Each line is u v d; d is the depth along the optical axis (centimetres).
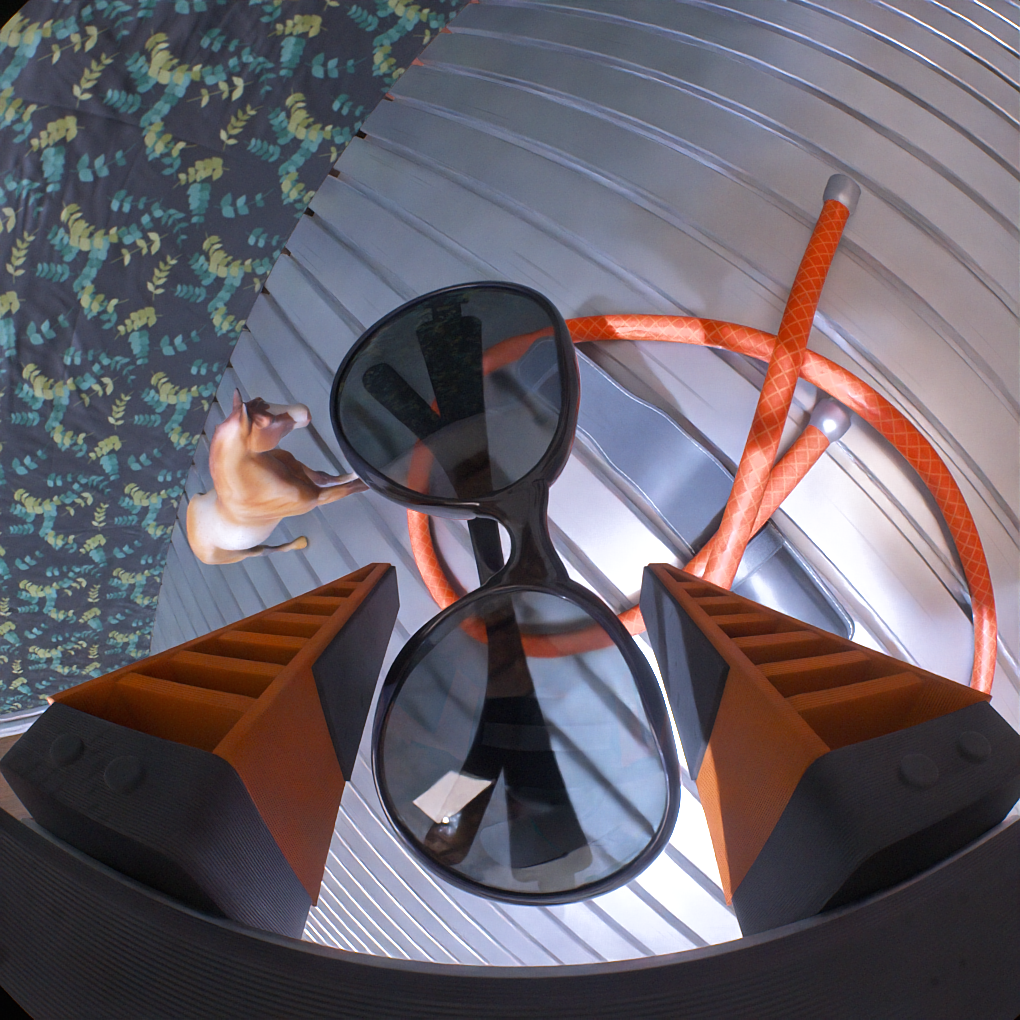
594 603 7.9
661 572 9.2
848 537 22.3
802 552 24.6
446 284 33.4
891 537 21.0
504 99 30.1
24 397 29.7
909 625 20.5
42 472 36.2
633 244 26.8
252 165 33.6
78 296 29.0
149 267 33.4
